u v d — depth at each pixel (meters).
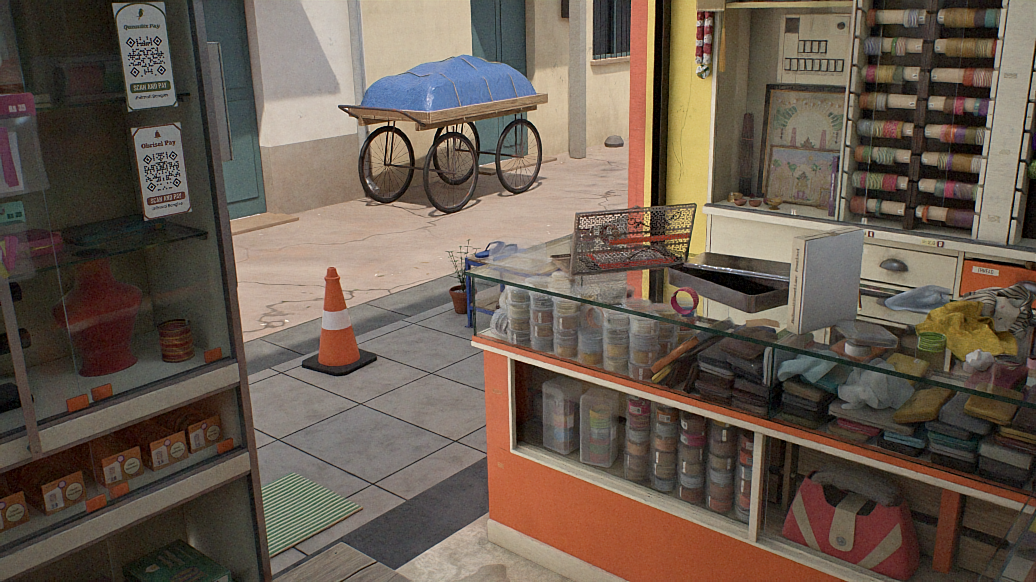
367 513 3.319
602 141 11.289
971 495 2.026
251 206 7.801
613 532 2.761
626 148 10.934
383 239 7.075
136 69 1.694
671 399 2.444
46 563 1.719
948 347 2.121
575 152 10.317
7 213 1.502
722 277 2.696
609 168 9.716
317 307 5.549
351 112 7.752
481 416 4.062
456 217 7.723
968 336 2.160
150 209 1.764
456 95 7.648
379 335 5.065
